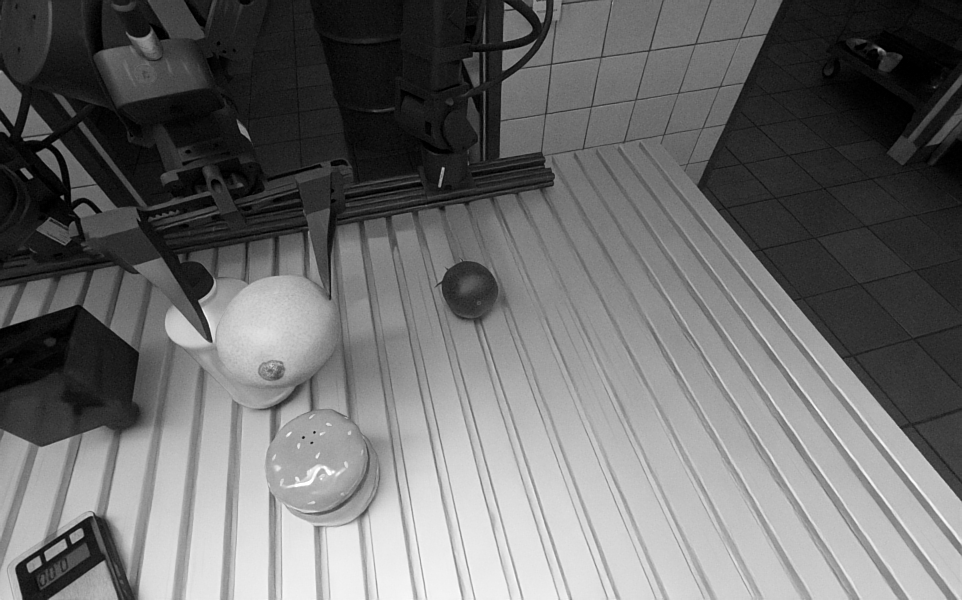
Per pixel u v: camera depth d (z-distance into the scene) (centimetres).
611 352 50.4
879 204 200.2
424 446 44.2
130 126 29.7
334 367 49.3
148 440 44.6
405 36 48.3
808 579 37.6
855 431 45.0
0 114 48.9
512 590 38.2
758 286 55.9
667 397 47.2
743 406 46.6
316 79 264.4
